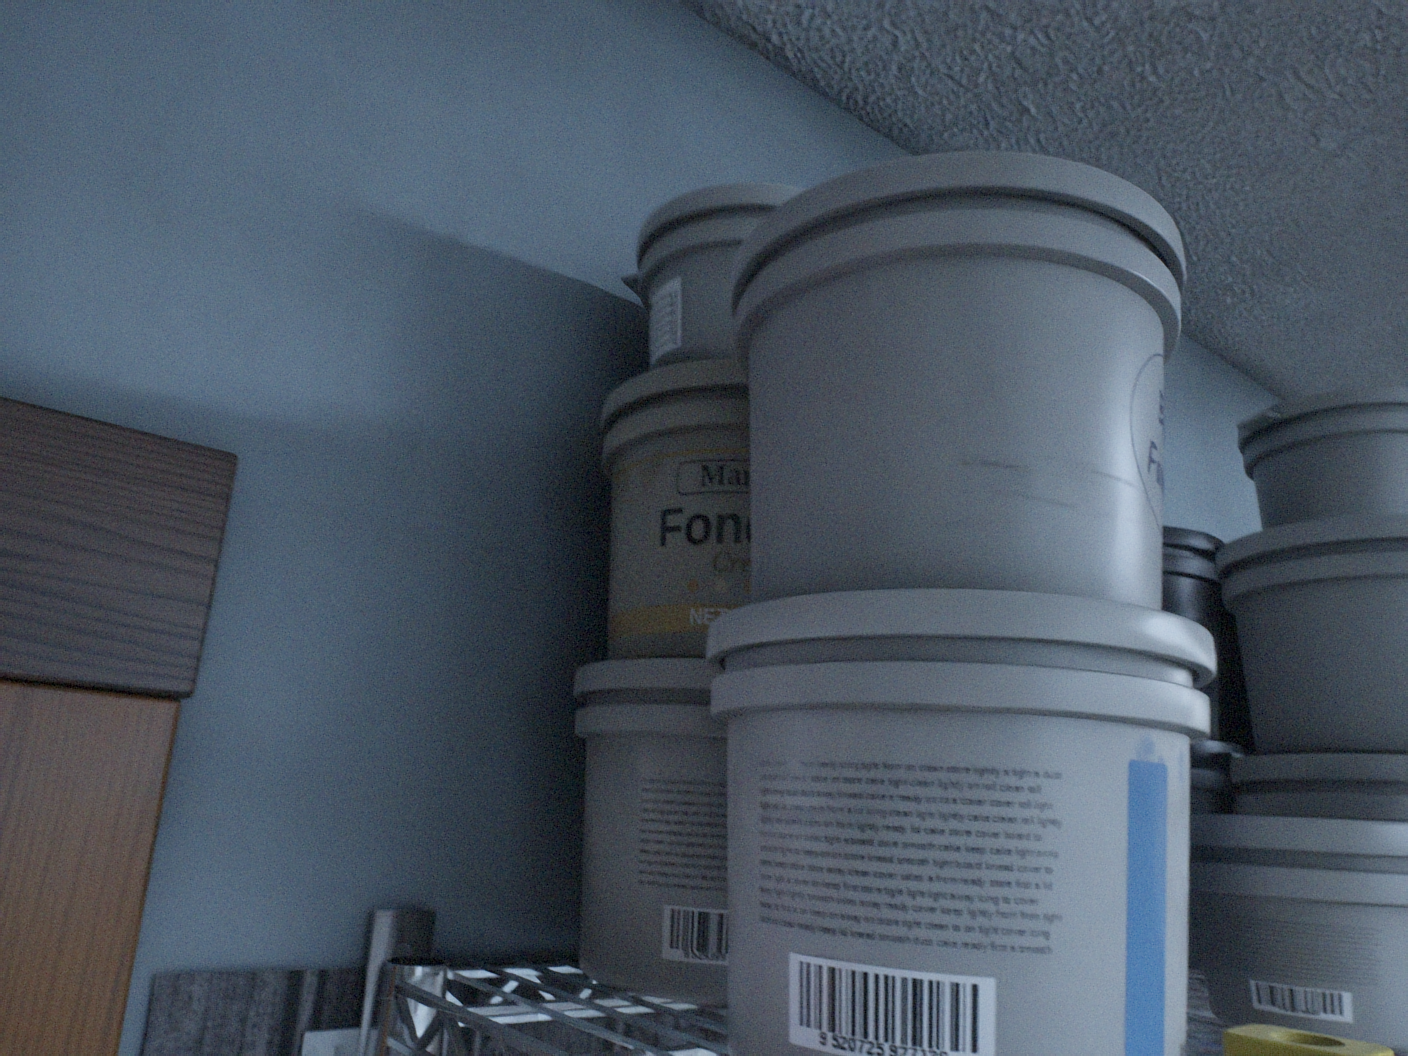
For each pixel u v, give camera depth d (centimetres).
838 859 29.1
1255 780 56.6
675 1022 58.7
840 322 34.0
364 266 55.0
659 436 50.7
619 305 65.6
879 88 81.1
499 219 60.9
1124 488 32.2
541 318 61.6
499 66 62.8
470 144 60.5
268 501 49.7
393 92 57.8
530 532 58.7
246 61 52.7
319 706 49.6
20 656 40.5
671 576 48.6
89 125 47.3
